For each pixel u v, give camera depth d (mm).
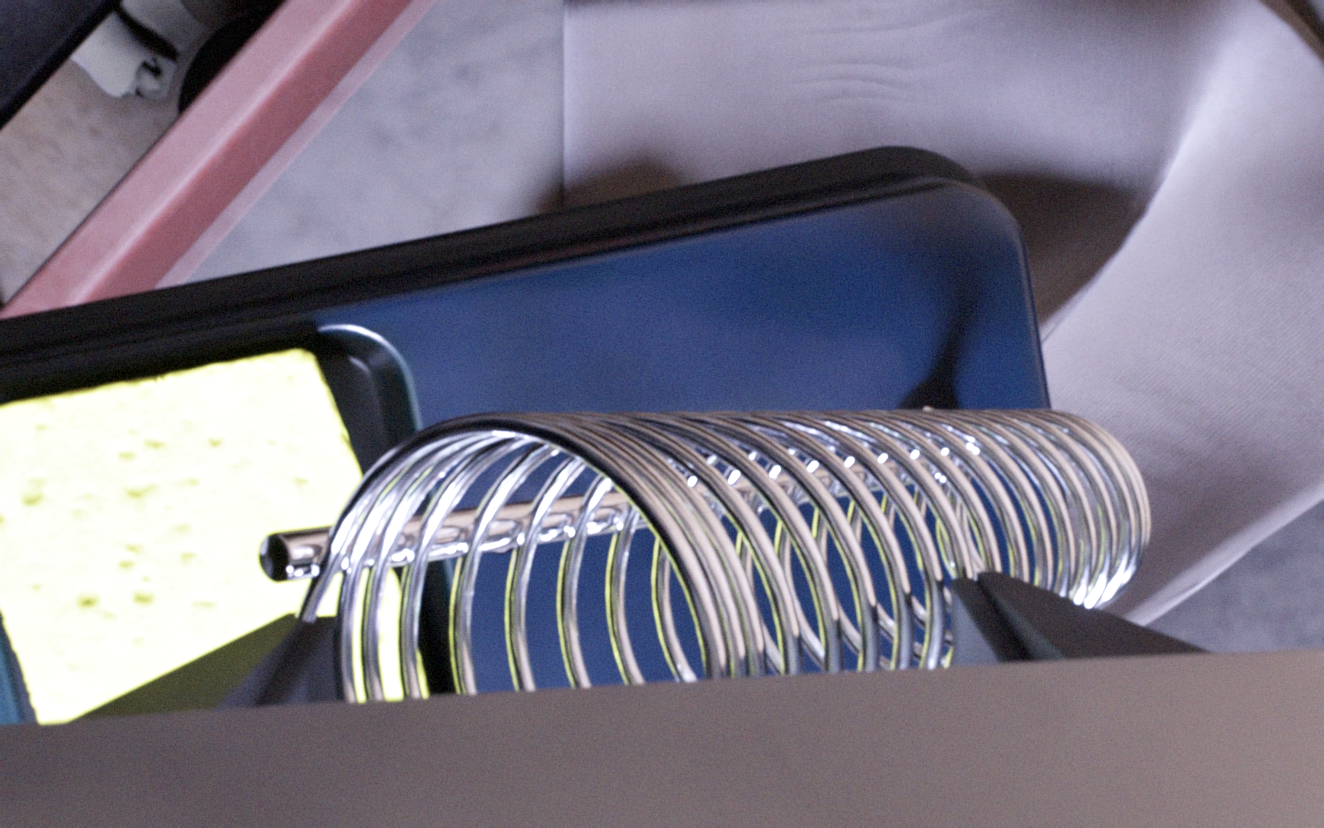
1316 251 356
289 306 210
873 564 223
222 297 219
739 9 390
